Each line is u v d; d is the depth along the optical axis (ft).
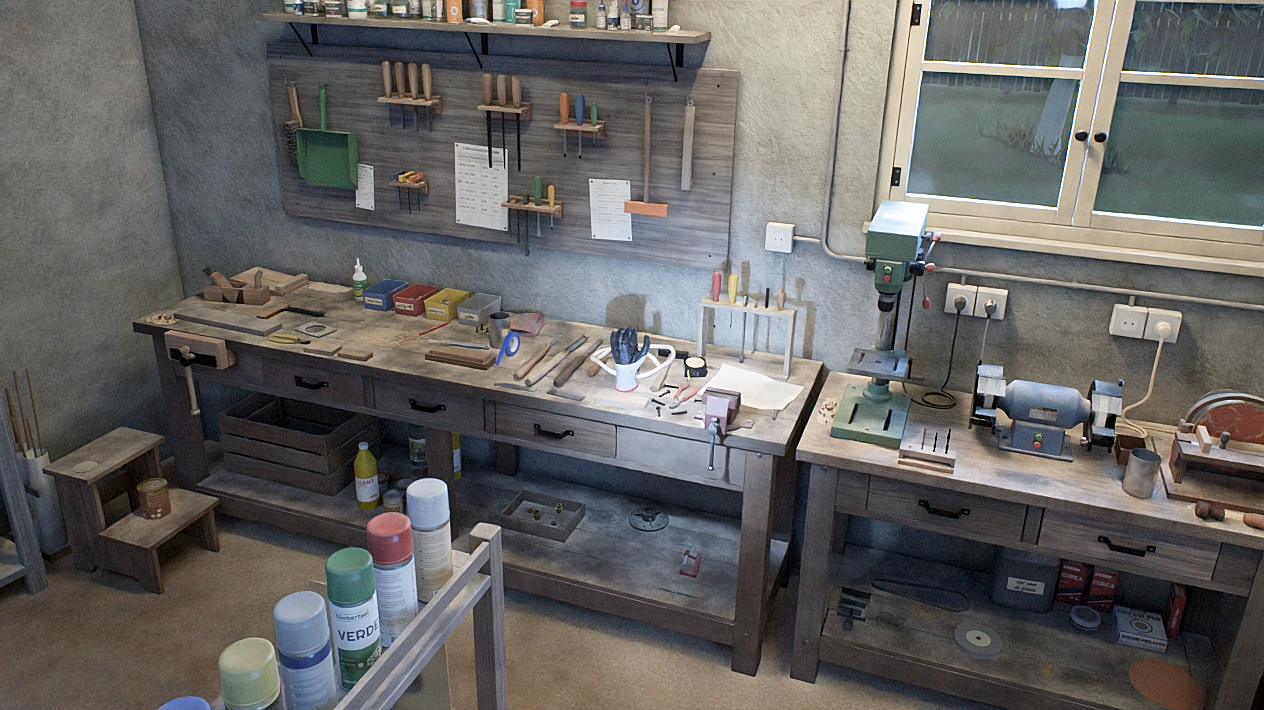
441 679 5.248
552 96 10.505
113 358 12.950
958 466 8.663
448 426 10.336
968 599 10.193
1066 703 9.000
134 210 12.777
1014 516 8.533
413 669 4.499
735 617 9.841
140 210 12.851
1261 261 8.770
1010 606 10.100
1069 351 9.586
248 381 11.174
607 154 10.512
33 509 10.893
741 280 10.571
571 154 10.665
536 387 9.824
